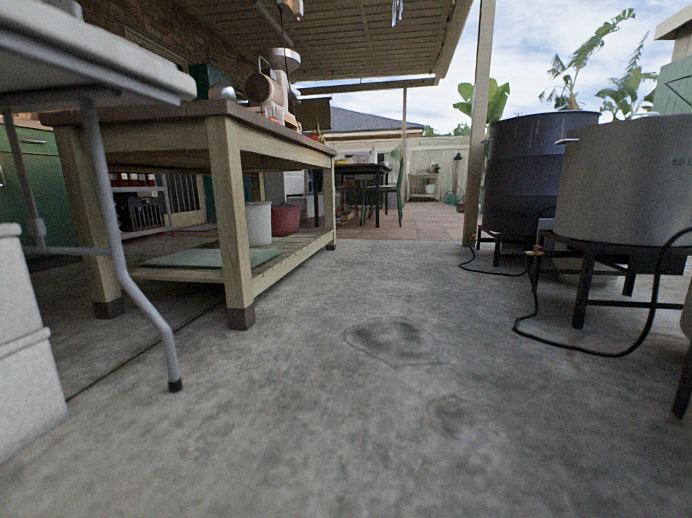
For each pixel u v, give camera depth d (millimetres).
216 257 1413
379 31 4382
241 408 717
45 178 1904
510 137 1762
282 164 1661
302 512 487
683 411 654
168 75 644
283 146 1399
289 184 4494
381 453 591
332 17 4043
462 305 1296
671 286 1481
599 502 494
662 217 939
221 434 643
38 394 636
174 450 606
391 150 8778
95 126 654
